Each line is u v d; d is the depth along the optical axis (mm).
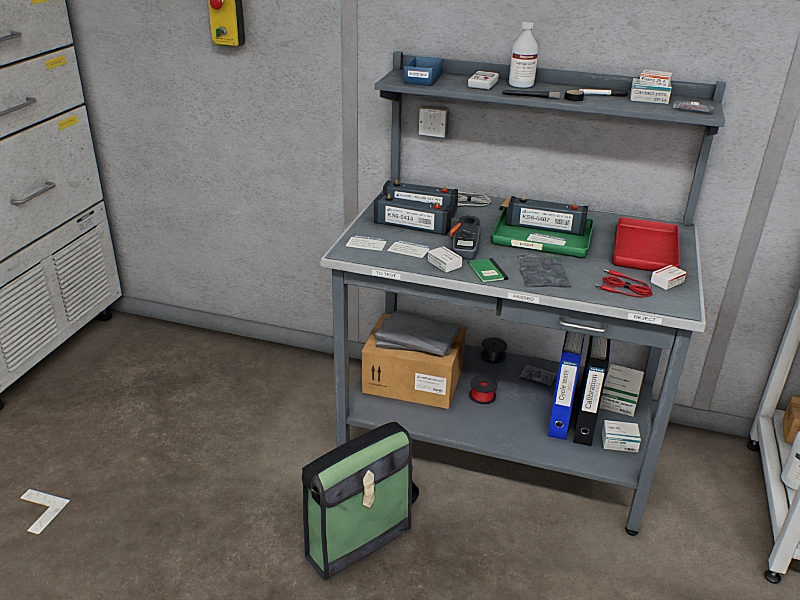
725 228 2302
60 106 2630
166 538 2194
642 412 2423
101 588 2043
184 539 2193
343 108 2484
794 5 1964
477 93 2106
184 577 2079
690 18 2051
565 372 2181
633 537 2235
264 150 2655
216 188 2796
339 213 2689
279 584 2066
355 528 2061
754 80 2079
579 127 2285
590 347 2173
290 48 2440
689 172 2252
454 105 2369
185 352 3000
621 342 2602
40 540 2178
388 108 2439
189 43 2539
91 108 2789
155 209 2931
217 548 2167
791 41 2006
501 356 2645
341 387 2300
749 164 2190
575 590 2069
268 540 2196
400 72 2287
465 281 1960
